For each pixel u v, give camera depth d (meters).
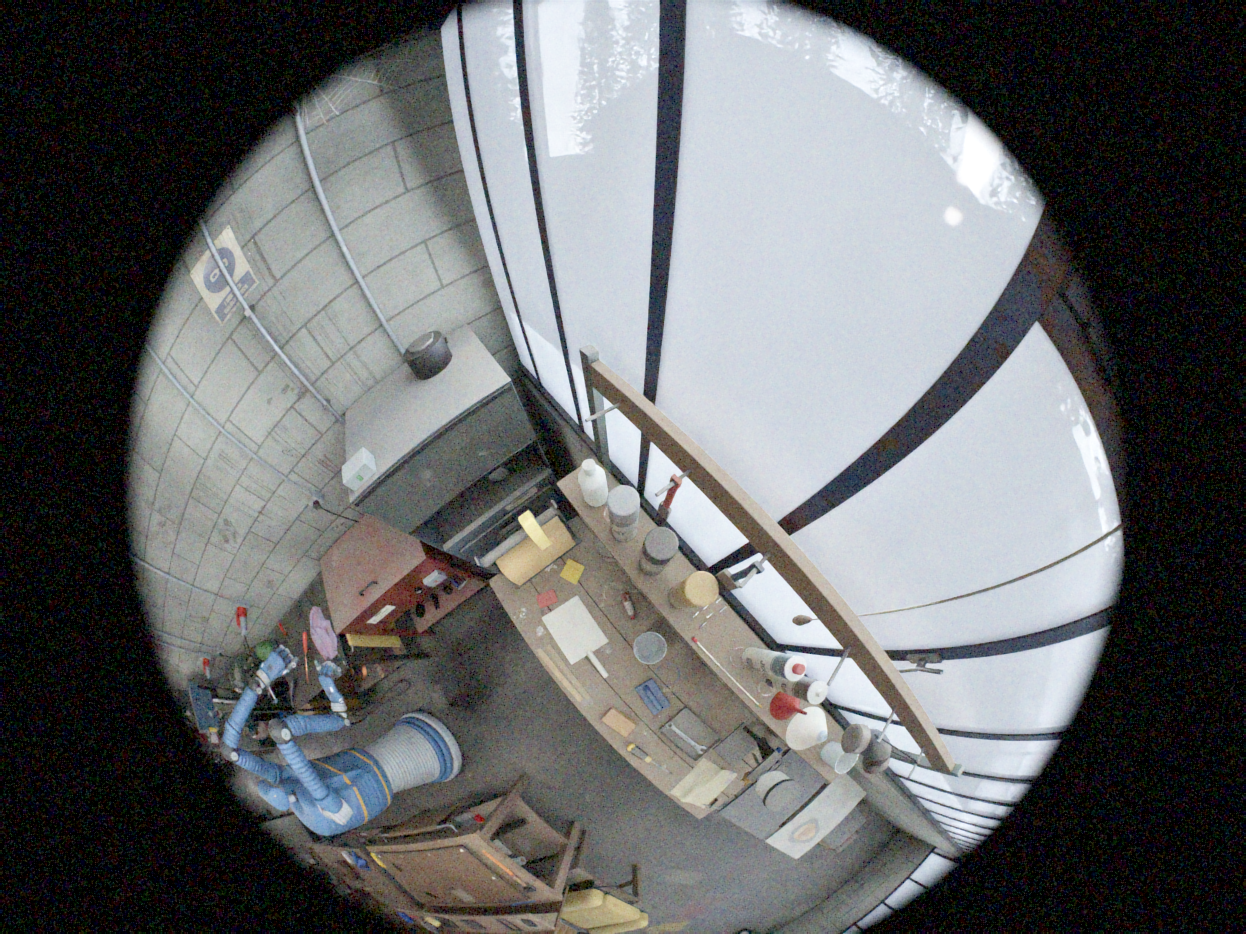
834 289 0.162
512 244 0.547
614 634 0.893
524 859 0.602
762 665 0.459
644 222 0.260
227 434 0.277
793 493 0.361
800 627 0.542
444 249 0.617
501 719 1.360
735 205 0.170
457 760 1.084
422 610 1.480
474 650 1.575
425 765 0.859
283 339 0.361
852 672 0.426
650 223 0.255
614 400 0.490
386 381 0.753
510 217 0.460
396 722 1.203
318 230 0.239
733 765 0.637
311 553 0.887
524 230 0.462
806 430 0.285
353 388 0.708
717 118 0.099
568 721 1.389
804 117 0.057
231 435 0.298
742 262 0.214
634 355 0.484
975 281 0.053
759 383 0.304
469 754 1.190
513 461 1.219
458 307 0.828
